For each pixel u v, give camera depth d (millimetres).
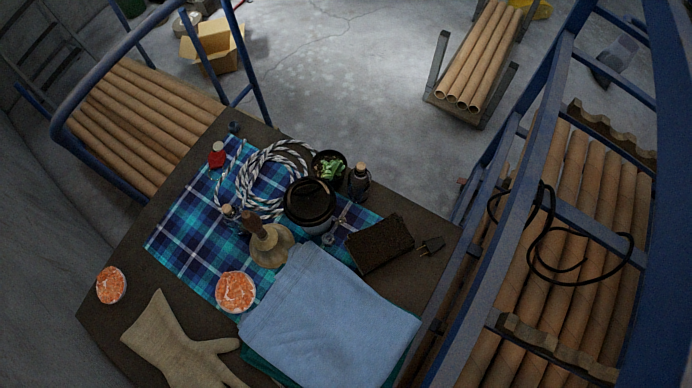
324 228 543
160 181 1206
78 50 1617
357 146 1568
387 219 535
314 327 486
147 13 2073
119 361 476
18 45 1583
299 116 1638
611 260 713
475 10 1868
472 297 418
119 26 2037
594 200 767
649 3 205
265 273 543
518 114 943
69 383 355
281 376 457
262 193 600
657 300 107
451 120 1630
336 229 573
